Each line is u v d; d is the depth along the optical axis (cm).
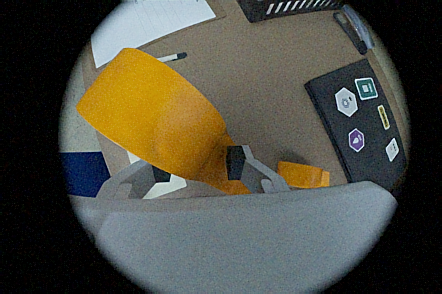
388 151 33.0
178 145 6.4
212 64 31.0
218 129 8.1
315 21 36.6
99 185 33.6
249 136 30.5
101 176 35.2
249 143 30.3
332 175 32.2
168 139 6.0
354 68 34.0
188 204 5.3
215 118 7.5
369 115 33.1
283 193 6.3
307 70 34.2
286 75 33.2
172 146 6.2
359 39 37.6
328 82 32.2
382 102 34.4
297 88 33.2
